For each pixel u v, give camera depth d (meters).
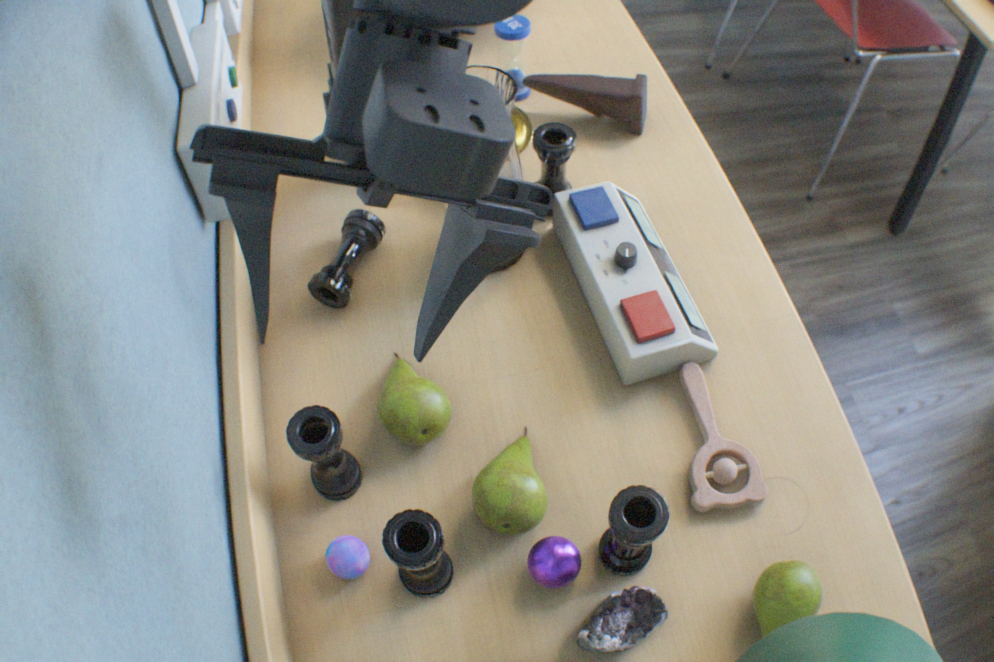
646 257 0.725
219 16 0.816
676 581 0.605
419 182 0.265
